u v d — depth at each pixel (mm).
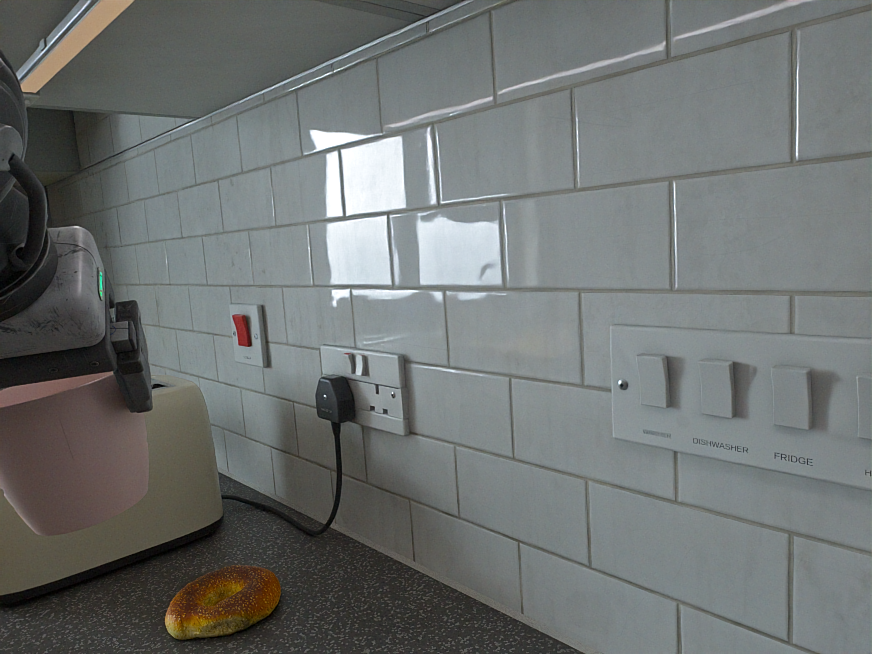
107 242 1323
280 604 647
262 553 758
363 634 587
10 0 481
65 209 1516
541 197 514
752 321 408
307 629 601
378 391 701
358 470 760
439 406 638
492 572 615
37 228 254
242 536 808
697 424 434
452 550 654
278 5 527
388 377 678
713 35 401
